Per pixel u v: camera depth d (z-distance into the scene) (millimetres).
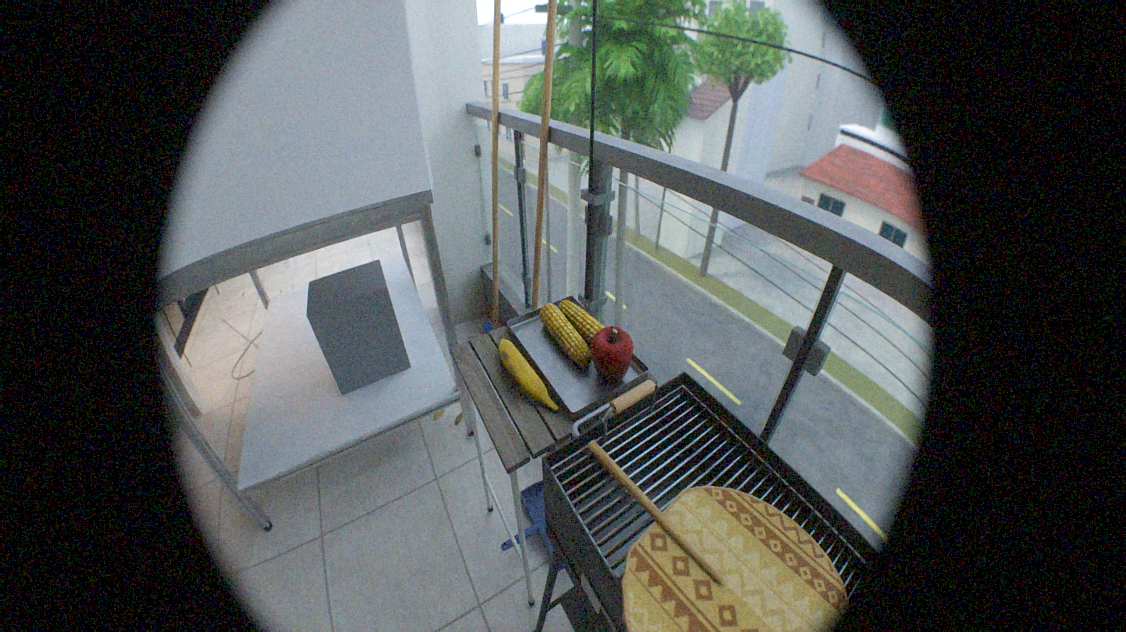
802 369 510
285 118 633
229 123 577
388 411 1166
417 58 1255
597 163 798
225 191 626
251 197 660
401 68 704
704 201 566
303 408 1179
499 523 1107
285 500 1154
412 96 741
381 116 728
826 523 368
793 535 357
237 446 1320
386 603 925
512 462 564
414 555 1032
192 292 674
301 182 702
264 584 927
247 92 573
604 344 635
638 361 708
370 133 732
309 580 957
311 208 735
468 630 880
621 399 445
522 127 1050
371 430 1108
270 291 2273
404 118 753
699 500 396
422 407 1176
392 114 737
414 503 1161
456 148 1491
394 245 2700
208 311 2127
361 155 742
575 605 749
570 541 434
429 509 1145
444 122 1417
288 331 1524
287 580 949
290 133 650
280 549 1021
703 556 346
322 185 727
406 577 982
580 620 726
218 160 594
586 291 984
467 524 1106
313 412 1166
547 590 656
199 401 1449
